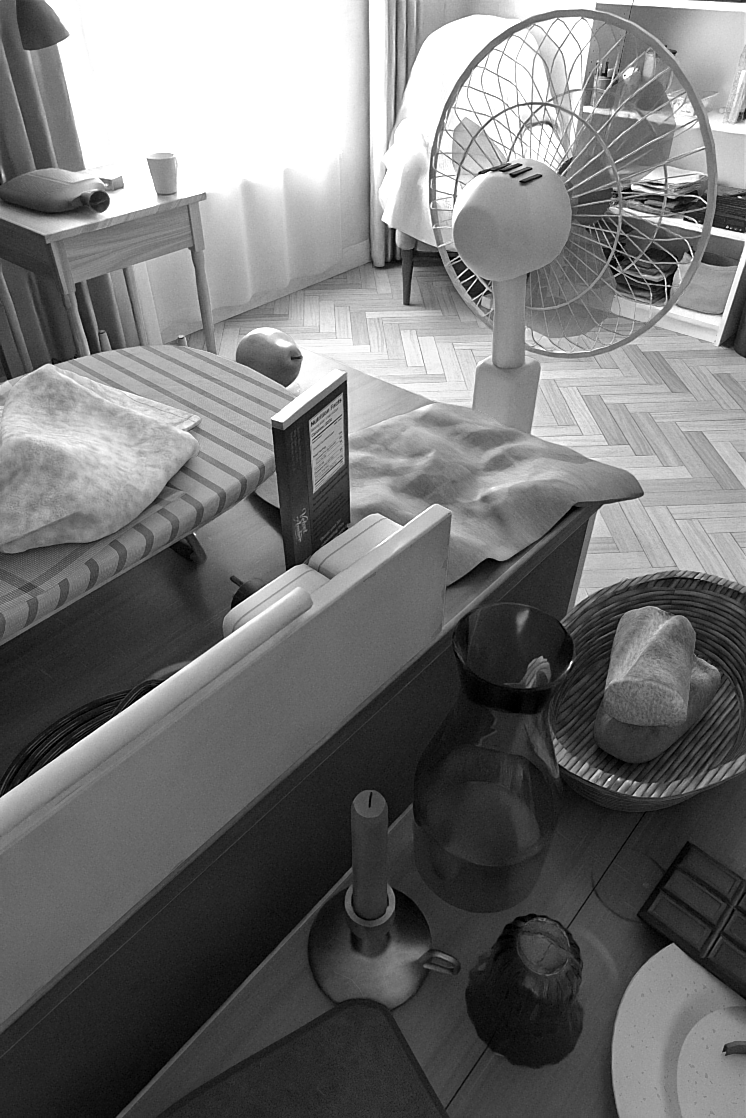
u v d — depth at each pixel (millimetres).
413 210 2893
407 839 560
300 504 531
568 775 524
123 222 1882
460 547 616
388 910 455
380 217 3354
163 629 574
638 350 2855
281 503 522
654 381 2666
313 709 469
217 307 3010
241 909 533
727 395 2586
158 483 539
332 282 3395
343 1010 467
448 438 776
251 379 694
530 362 978
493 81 3013
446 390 2622
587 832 564
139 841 390
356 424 802
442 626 575
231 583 613
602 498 673
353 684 496
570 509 687
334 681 474
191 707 374
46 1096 444
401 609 501
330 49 2863
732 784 594
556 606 786
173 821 405
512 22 2931
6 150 2111
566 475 681
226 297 3000
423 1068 449
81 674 540
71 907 370
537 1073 447
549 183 801
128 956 445
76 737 492
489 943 503
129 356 731
